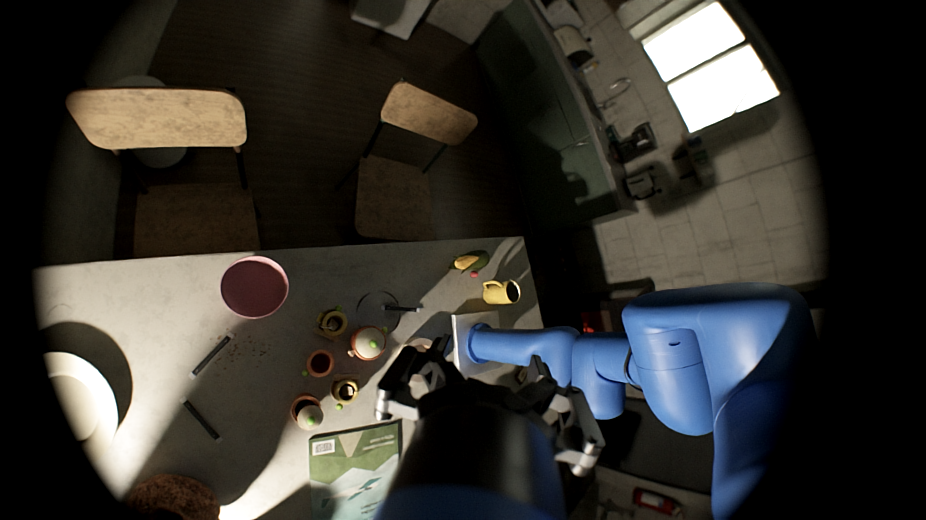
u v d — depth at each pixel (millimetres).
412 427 564
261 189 1128
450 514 54
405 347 188
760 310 106
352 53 1638
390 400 136
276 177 1181
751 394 97
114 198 726
